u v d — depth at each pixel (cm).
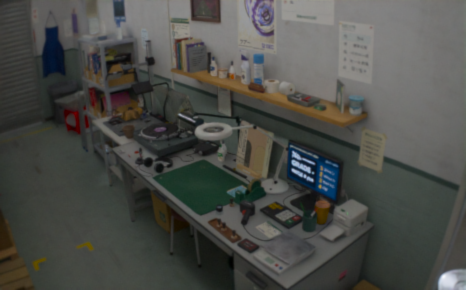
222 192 236.7
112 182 401.6
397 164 176.3
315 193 211.5
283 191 232.6
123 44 409.8
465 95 137.0
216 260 282.9
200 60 273.1
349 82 188.1
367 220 200.9
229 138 290.2
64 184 397.7
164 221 316.2
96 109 436.0
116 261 281.2
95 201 365.3
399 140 172.1
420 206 169.7
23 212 342.5
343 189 208.8
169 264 279.1
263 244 187.8
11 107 548.0
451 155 149.6
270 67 233.0
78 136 529.6
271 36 224.2
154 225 327.8
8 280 235.5
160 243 303.8
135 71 400.4
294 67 216.7
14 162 452.1
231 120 281.8
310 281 172.1
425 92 153.6
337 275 190.1
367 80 178.4
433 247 166.9
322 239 188.3
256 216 211.5
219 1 253.1
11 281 235.5
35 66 553.5
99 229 321.1
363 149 191.9
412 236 177.1
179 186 245.1
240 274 191.8
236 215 213.2
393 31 158.2
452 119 145.3
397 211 182.4
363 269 211.3
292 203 219.9
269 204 218.9
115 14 408.7
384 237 193.1
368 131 186.3
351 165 201.6
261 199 227.9
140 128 339.2
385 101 173.2
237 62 257.6
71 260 279.4
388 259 193.6
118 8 397.8
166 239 308.8
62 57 580.2
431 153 158.5
